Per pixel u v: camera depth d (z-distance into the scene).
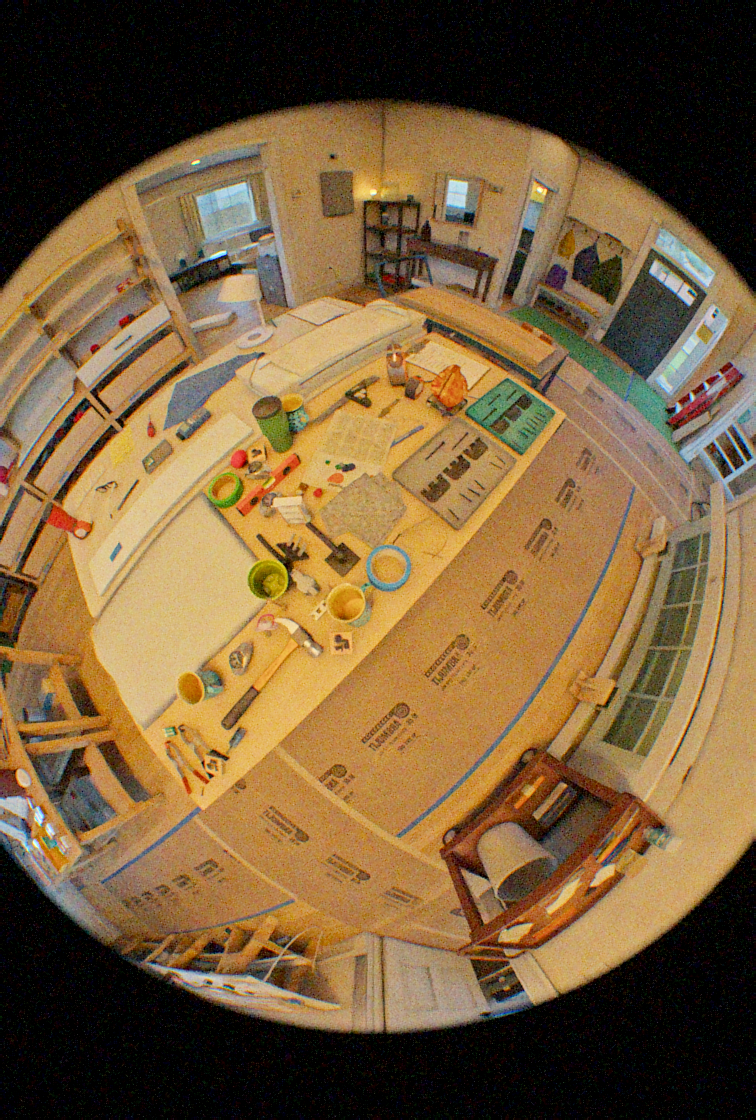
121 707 1.222
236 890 0.873
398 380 0.809
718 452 1.700
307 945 0.650
